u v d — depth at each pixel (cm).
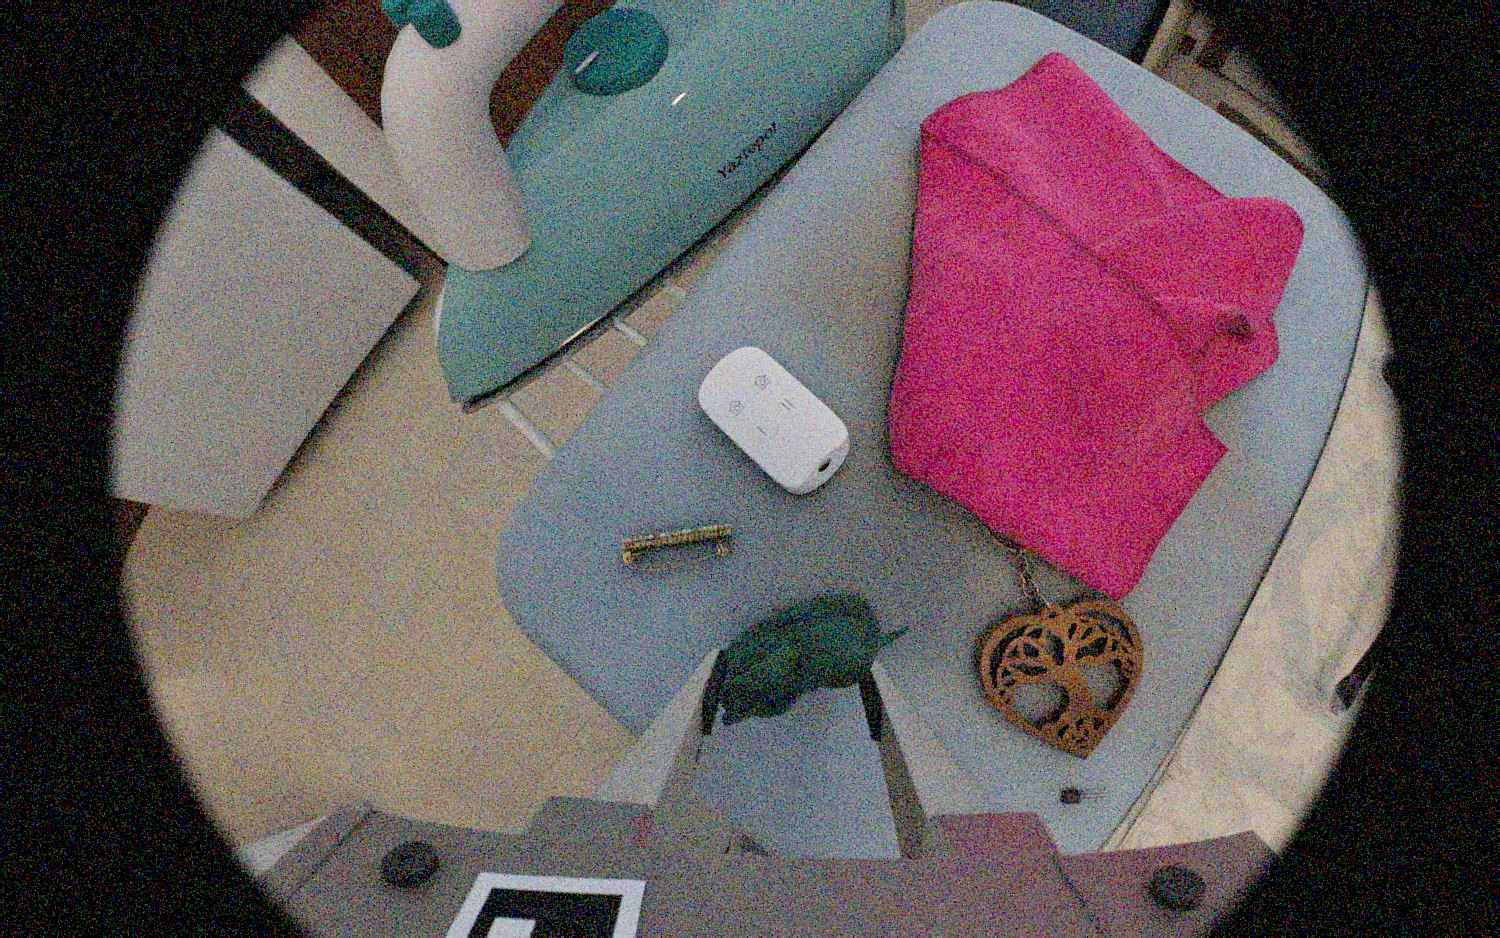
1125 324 17.2
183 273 78.7
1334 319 19.6
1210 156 21.6
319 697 118.1
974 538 20.2
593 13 111.2
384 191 101.0
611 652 21.2
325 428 130.8
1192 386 17.6
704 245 26.0
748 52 20.7
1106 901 5.1
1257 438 19.4
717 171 23.4
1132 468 19.0
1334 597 17.7
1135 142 20.9
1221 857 5.4
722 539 21.0
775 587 20.8
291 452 120.3
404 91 14.5
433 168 16.3
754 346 22.7
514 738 110.6
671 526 21.8
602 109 19.9
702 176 23.1
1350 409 18.7
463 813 109.1
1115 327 17.3
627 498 22.2
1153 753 18.0
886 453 21.2
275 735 118.0
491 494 121.1
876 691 13.4
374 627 119.3
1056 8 88.4
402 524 122.9
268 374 104.8
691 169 22.4
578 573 21.9
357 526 124.5
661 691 20.7
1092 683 18.7
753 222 23.9
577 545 22.1
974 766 18.8
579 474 22.7
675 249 25.2
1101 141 21.4
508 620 115.4
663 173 22.0
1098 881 5.4
